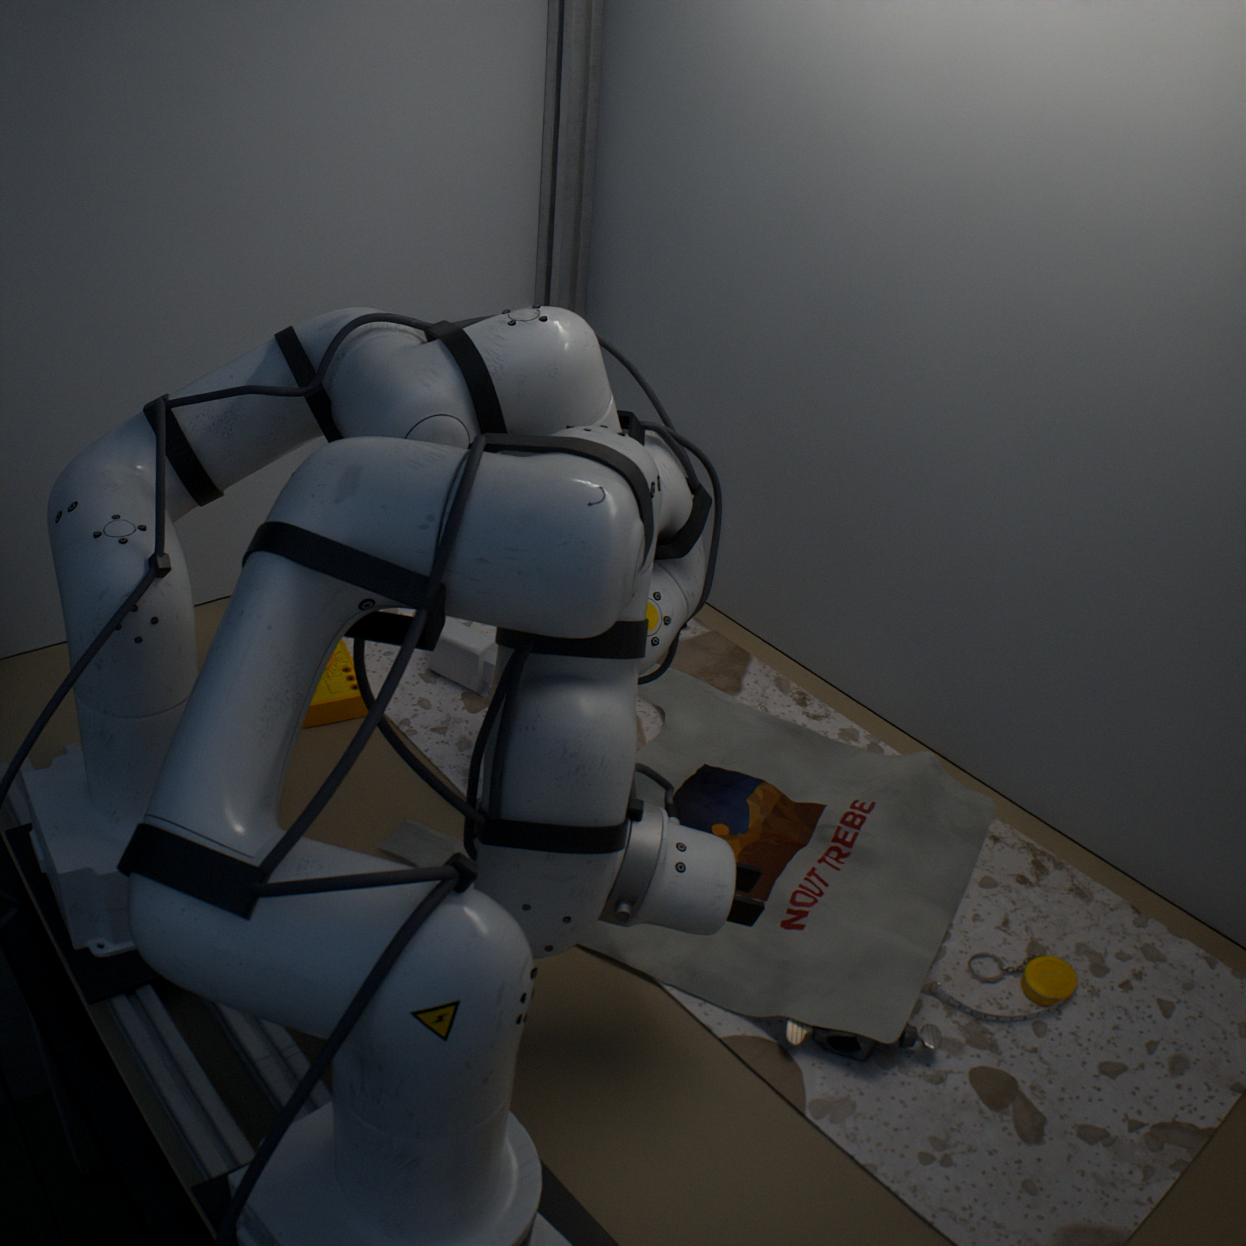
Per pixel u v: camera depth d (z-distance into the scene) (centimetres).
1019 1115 59.8
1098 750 81.0
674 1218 56.6
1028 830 85.1
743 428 111.2
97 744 71.5
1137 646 77.5
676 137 112.6
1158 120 71.3
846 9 92.9
